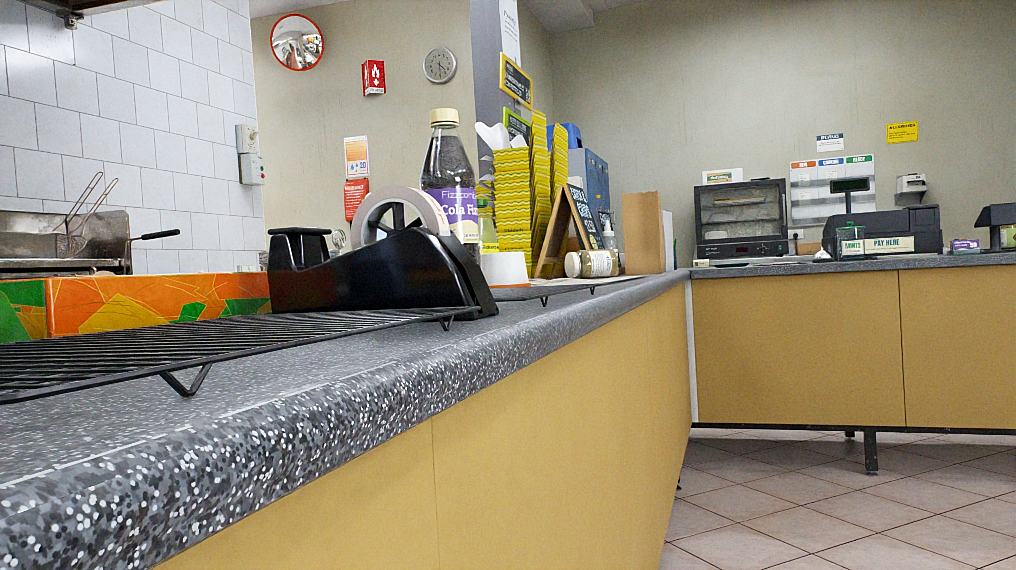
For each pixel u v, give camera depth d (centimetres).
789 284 286.8
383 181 518.4
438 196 77.1
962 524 232.2
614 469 113.1
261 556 29.9
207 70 391.1
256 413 27.1
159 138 355.9
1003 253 264.0
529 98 315.5
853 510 248.3
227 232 399.3
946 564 204.0
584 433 92.7
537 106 567.2
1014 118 516.7
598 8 597.4
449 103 500.0
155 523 21.3
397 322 48.0
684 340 282.2
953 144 528.6
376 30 515.3
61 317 58.0
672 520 246.8
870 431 283.4
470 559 52.4
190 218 372.9
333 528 35.2
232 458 24.6
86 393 33.3
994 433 271.1
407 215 513.5
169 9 367.3
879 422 278.9
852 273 279.7
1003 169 519.8
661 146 592.7
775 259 517.2
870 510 247.6
